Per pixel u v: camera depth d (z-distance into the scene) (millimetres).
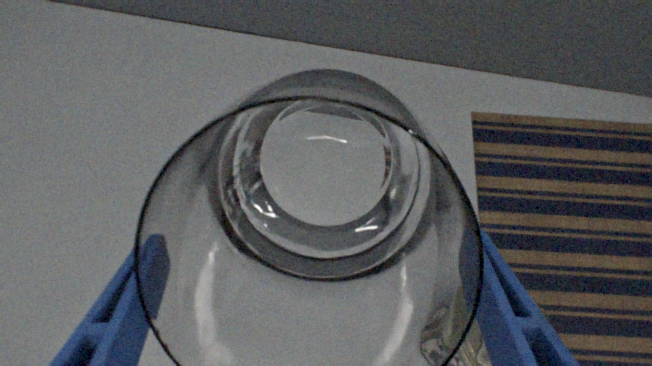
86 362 88
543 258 516
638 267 520
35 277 475
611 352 487
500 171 548
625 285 513
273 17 559
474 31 537
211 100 556
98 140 529
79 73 555
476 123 568
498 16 512
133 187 513
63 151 522
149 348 460
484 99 582
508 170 549
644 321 501
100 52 567
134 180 516
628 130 579
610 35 516
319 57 586
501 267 100
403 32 553
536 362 81
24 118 532
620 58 546
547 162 557
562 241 525
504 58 571
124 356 90
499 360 91
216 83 564
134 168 521
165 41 579
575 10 491
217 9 560
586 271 515
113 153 525
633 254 525
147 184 516
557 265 515
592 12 491
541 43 540
